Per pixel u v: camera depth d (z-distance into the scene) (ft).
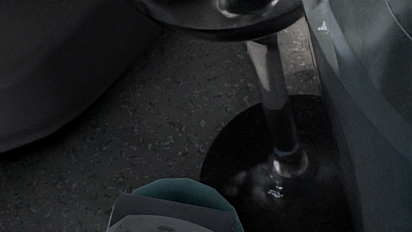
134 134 1.138
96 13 1.054
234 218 0.480
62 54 1.046
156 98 1.156
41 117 1.080
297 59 1.149
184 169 1.106
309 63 1.144
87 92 1.111
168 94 1.156
